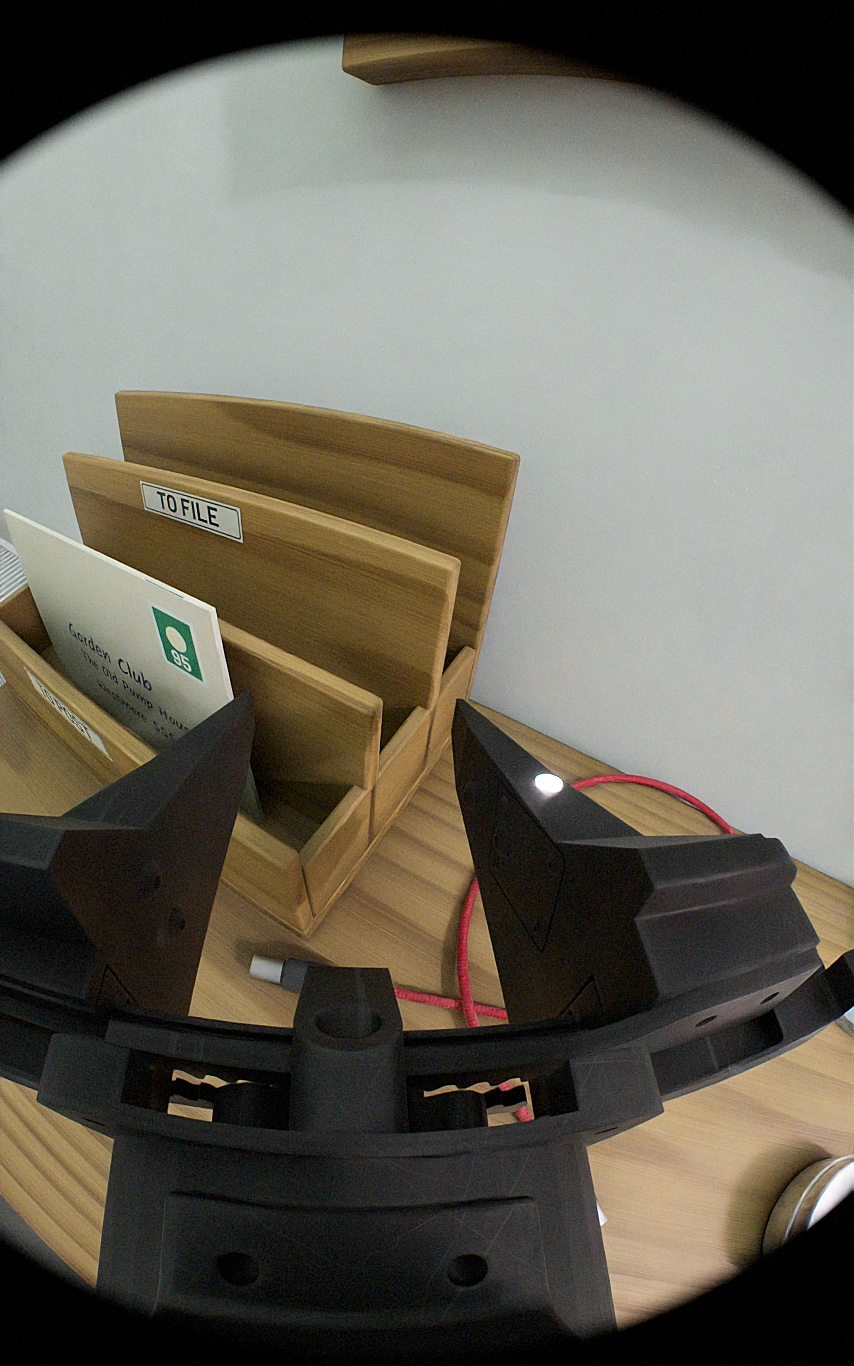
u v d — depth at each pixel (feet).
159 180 0.506
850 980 0.168
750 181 0.230
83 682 0.824
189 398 0.717
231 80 0.327
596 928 0.203
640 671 0.745
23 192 0.581
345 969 0.189
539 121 0.287
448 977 0.618
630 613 0.697
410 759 0.688
